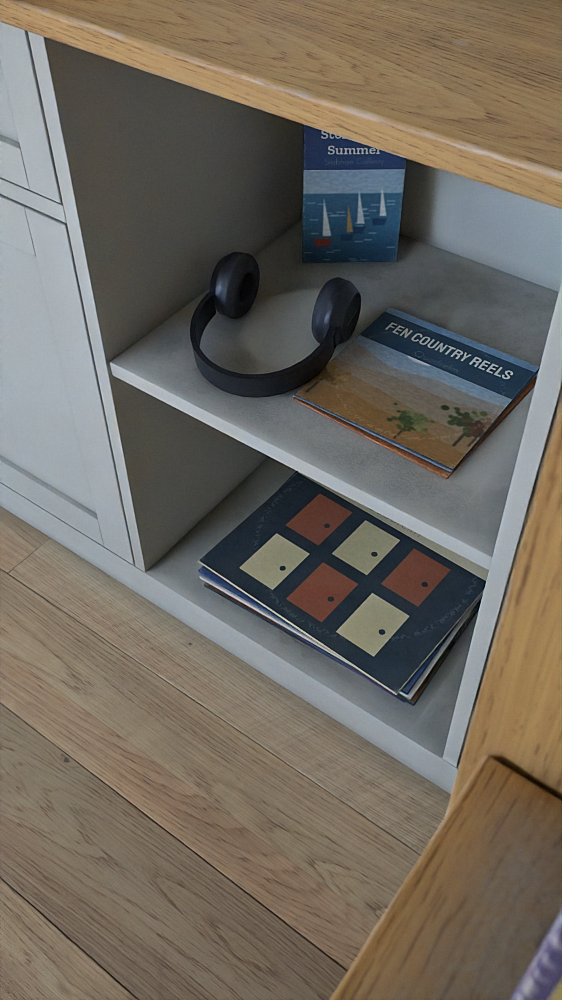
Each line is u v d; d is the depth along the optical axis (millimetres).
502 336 1005
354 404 922
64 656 1255
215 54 640
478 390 934
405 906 263
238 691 1216
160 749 1161
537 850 274
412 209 1113
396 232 1073
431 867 271
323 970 988
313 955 998
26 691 1219
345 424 909
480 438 888
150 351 993
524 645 253
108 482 1141
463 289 1065
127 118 850
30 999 972
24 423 1202
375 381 945
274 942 1007
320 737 1170
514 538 758
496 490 851
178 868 1061
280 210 1122
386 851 1072
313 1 703
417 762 1120
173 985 980
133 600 1317
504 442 894
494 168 549
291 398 940
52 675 1235
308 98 599
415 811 1104
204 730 1178
